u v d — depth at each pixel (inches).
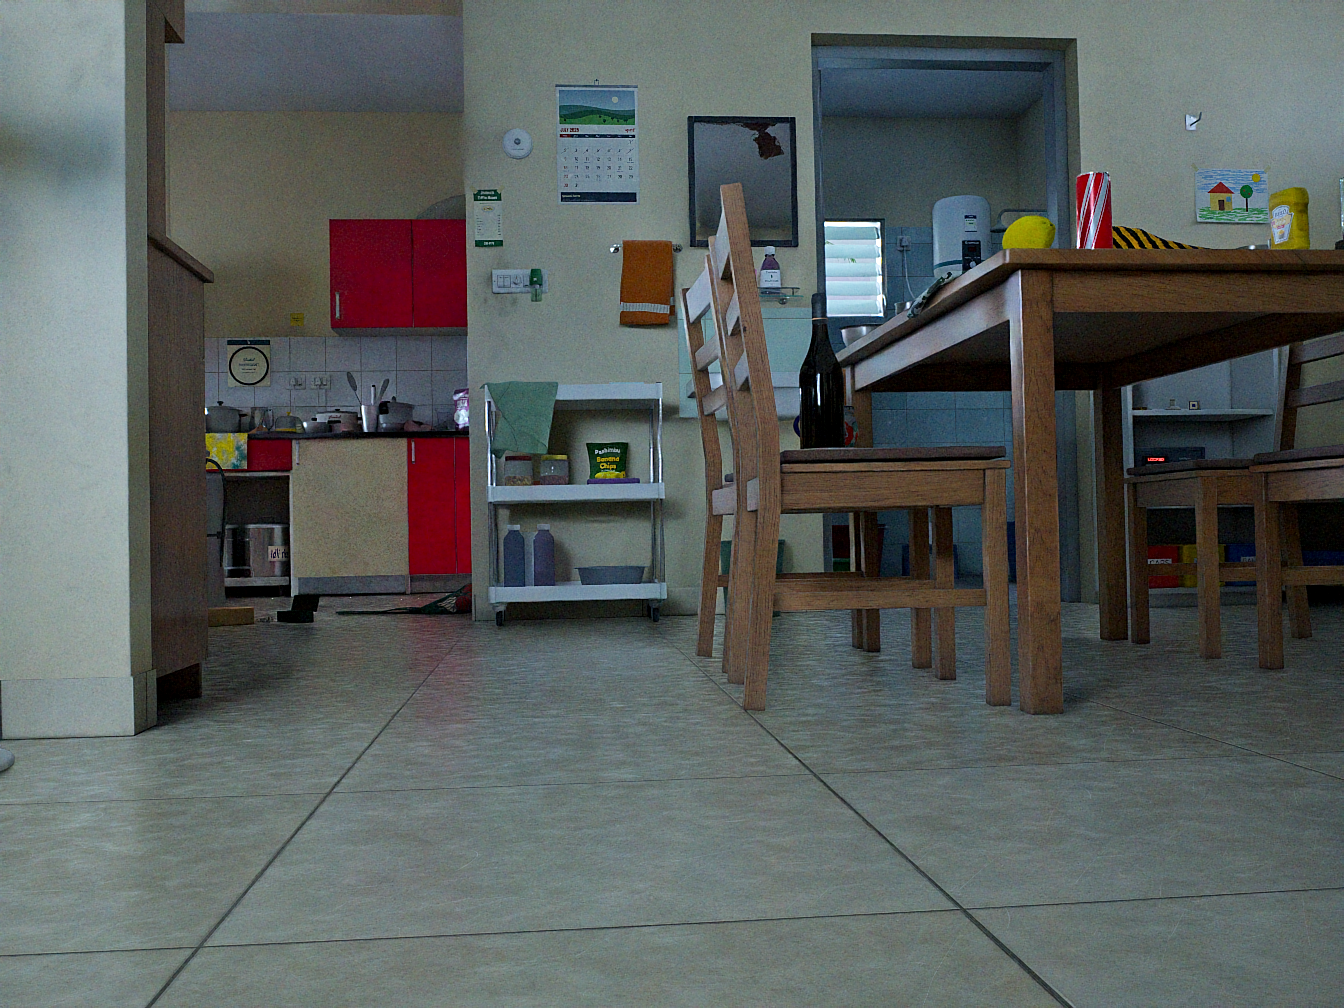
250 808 59.44
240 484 291.72
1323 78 199.35
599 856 49.45
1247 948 37.12
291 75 272.90
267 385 293.45
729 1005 33.66
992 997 33.79
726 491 117.27
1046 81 202.75
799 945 38.39
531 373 186.25
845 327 130.16
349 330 286.75
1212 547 114.28
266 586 291.71
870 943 38.43
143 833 54.72
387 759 71.84
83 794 63.40
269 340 293.72
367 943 39.38
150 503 89.67
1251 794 57.85
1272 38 198.69
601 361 187.28
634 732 79.74
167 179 189.40
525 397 169.52
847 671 110.79
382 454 272.01
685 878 46.07
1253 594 183.96
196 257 293.04
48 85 82.67
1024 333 83.70
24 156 82.41
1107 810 55.37
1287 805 55.45
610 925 40.74
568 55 187.92
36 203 82.41
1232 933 38.50
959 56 198.58
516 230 186.55
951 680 102.80
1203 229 196.78
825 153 307.94
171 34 98.25
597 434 186.95
